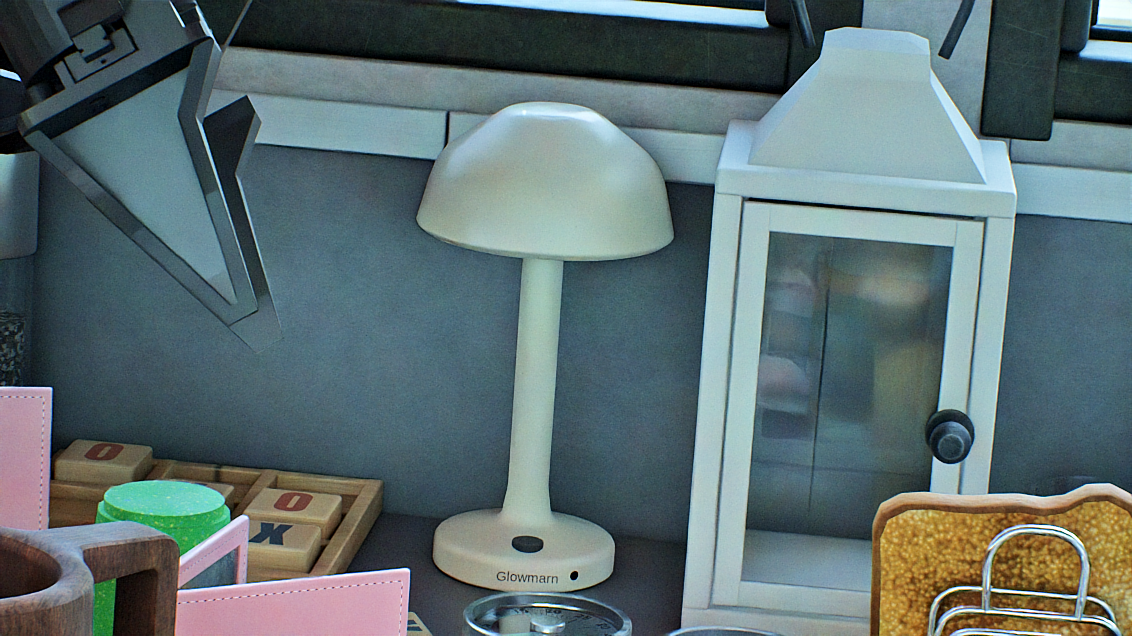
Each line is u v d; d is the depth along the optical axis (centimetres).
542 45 156.9
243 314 95.4
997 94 154.1
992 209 140.5
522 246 144.9
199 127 94.2
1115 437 157.4
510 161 145.8
